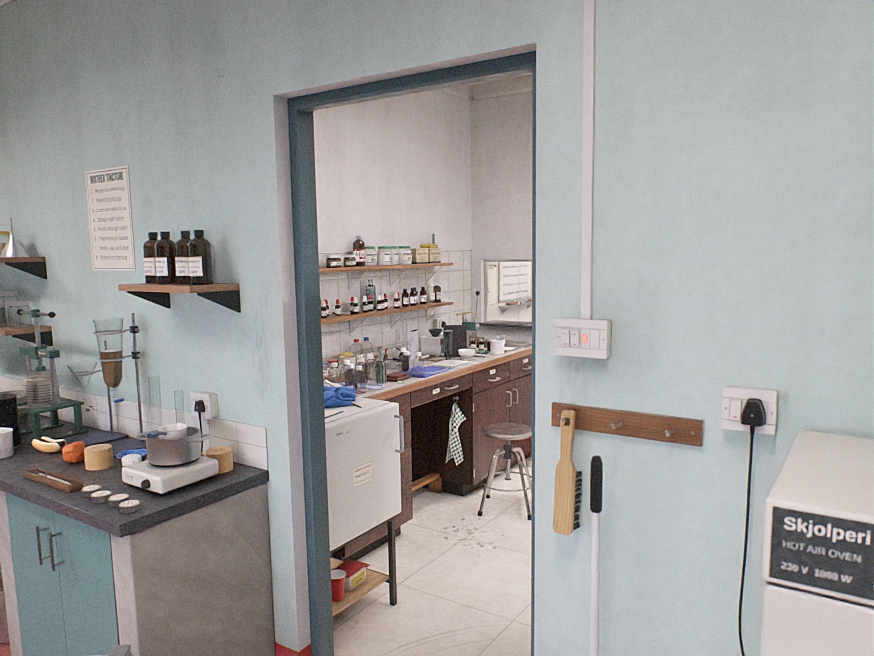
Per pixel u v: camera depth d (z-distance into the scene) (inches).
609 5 59.17
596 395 64.07
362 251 154.88
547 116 63.55
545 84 63.30
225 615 86.95
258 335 89.41
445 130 187.84
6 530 92.34
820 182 51.87
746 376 56.47
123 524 73.87
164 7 92.37
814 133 51.71
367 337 159.20
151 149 97.56
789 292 53.95
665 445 60.95
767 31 52.66
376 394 130.90
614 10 58.98
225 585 86.68
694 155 56.73
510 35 64.67
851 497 38.60
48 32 109.11
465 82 71.81
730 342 56.87
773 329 54.91
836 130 50.89
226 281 91.73
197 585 83.03
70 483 86.09
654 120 58.20
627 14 58.41
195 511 82.17
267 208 85.72
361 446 104.93
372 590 122.94
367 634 108.83
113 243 105.39
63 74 108.06
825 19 50.45
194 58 90.14
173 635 80.53
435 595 120.80
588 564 66.57
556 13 61.91
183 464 84.80
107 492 81.10
